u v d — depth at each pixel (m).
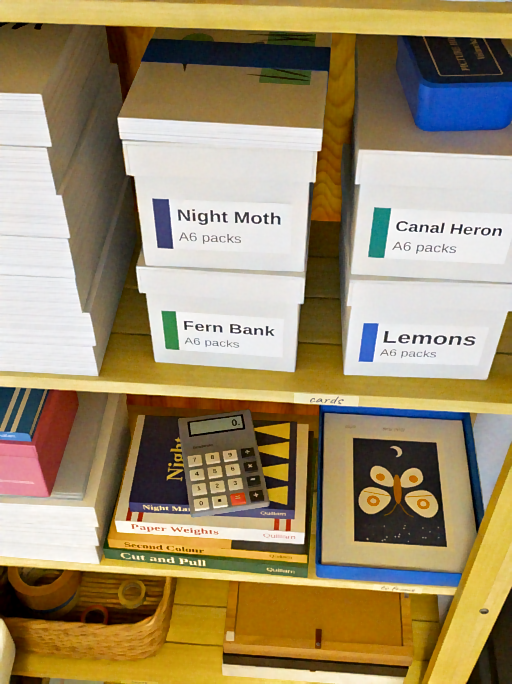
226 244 0.664
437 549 1.016
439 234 0.642
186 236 0.661
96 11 0.505
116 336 0.801
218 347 0.753
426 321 0.711
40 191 0.612
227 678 1.275
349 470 1.098
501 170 0.591
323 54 0.651
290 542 0.988
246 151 0.596
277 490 0.986
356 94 0.669
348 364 0.755
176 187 0.627
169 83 0.619
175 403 1.222
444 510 1.055
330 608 1.240
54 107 0.586
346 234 0.728
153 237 0.664
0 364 0.762
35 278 0.676
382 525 1.039
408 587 0.999
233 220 0.646
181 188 0.628
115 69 0.752
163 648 1.309
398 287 0.678
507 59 0.600
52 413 0.899
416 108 0.598
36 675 1.289
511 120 0.602
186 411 1.189
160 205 0.640
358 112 0.625
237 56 0.649
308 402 0.760
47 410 0.881
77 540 0.983
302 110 0.592
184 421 1.037
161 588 1.373
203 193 0.630
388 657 1.192
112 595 1.364
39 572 1.376
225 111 0.591
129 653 1.262
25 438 0.848
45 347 0.741
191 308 0.721
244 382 0.760
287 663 1.231
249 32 0.679
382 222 0.638
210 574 1.012
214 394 0.762
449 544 1.020
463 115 0.592
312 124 0.578
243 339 0.742
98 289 0.732
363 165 0.597
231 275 0.683
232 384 0.758
